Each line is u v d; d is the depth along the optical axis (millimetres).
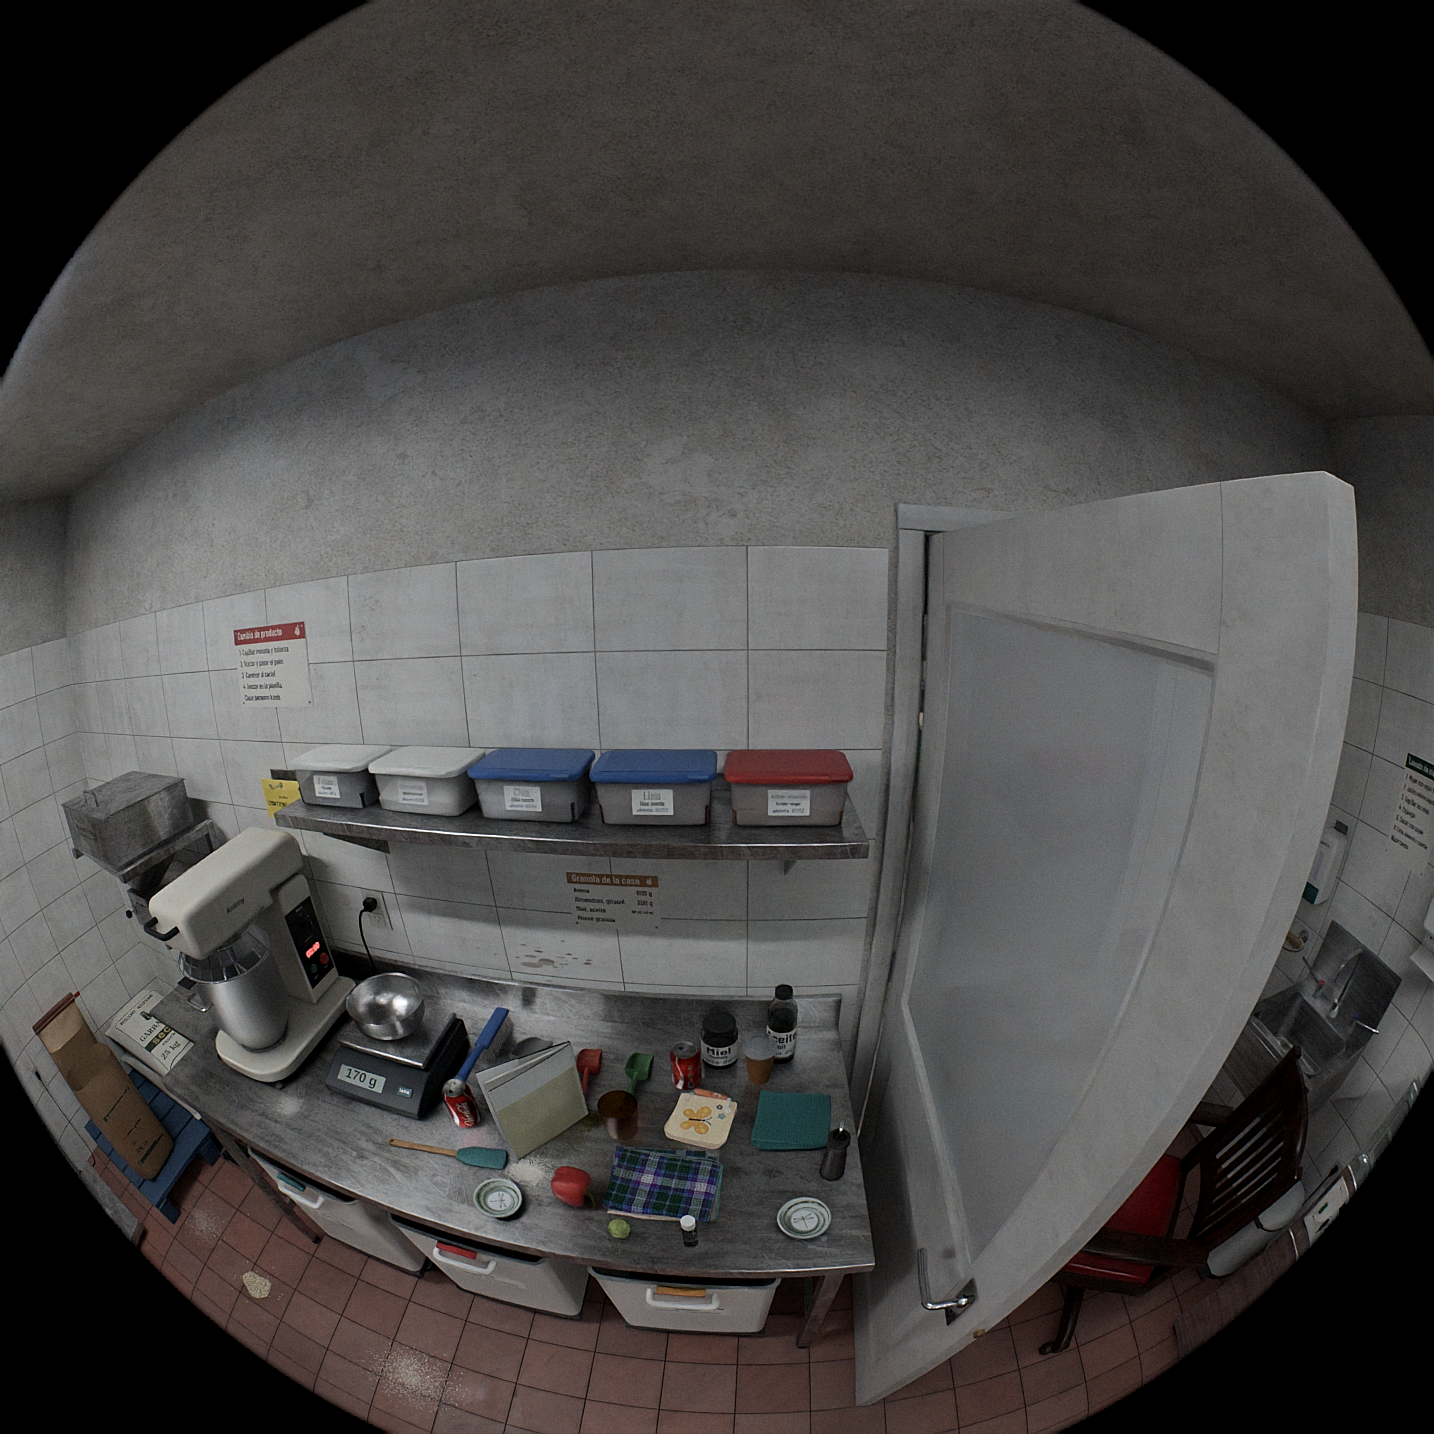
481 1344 792
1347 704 194
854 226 766
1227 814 281
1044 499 1038
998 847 745
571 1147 928
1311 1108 648
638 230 790
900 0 201
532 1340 857
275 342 878
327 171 401
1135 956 387
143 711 1242
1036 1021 554
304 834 1287
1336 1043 712
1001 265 815
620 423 1046
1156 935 348
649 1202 793
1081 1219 313
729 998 1299
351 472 1078
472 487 1083
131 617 1179
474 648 1152
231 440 1054
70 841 1193
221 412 1034
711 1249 704
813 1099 1059
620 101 430
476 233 714
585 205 688
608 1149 932
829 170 600
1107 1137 332
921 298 953
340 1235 924
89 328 357
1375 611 851
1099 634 471
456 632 1146
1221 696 293
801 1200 794
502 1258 790
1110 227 568
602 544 1103
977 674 854
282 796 1223
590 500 1084
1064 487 1029
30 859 916
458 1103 913
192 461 1065
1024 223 647
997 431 1012
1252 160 180
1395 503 669
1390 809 781
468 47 254
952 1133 743
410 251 714
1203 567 304
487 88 348
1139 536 384
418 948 1343
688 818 1007
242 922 948
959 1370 684
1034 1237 376
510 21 225
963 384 994
